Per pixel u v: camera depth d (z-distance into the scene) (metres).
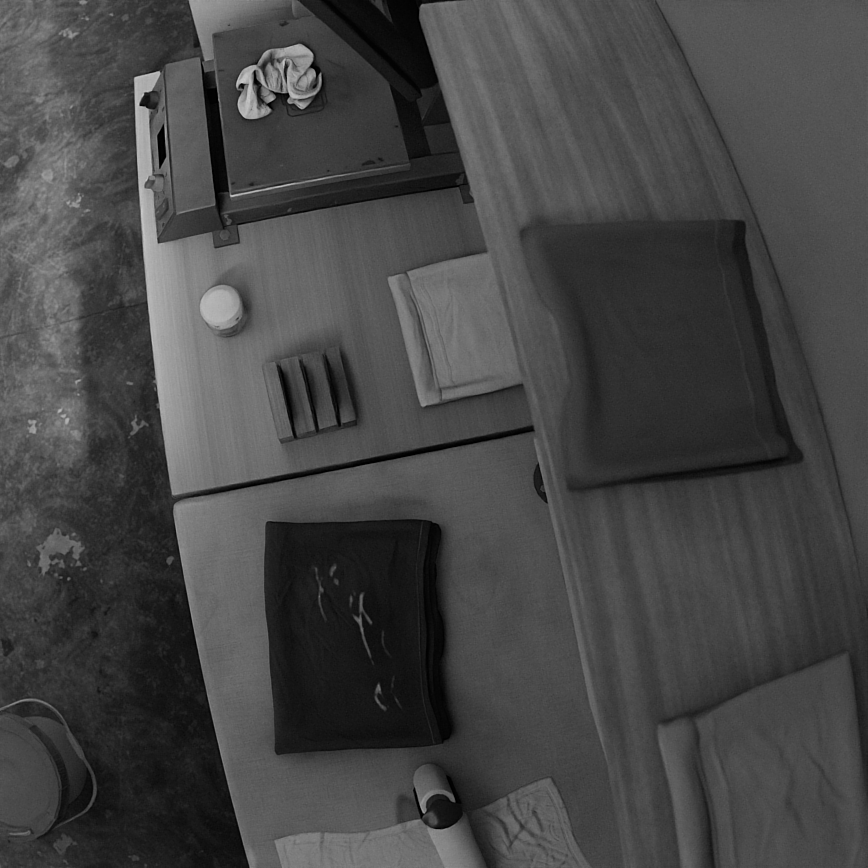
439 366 1.123
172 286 1.153
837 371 0.545
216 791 1.780
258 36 1.126
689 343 0.569
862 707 0.521
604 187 0.614
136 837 1.736
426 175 1.161
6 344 2.031
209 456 1.094
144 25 2.310
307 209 1.184
